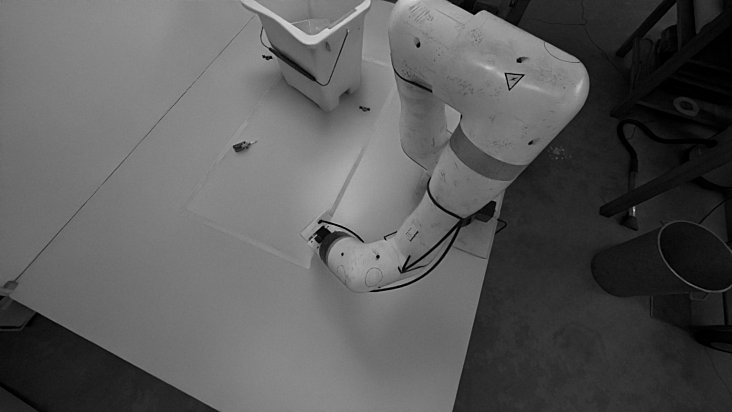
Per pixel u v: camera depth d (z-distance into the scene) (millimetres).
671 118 2169
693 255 1410
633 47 2243
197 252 889
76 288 841
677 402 1424
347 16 834
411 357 777
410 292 847
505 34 350
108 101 908
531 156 396
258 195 971
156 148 1045
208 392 739
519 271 1682
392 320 815
